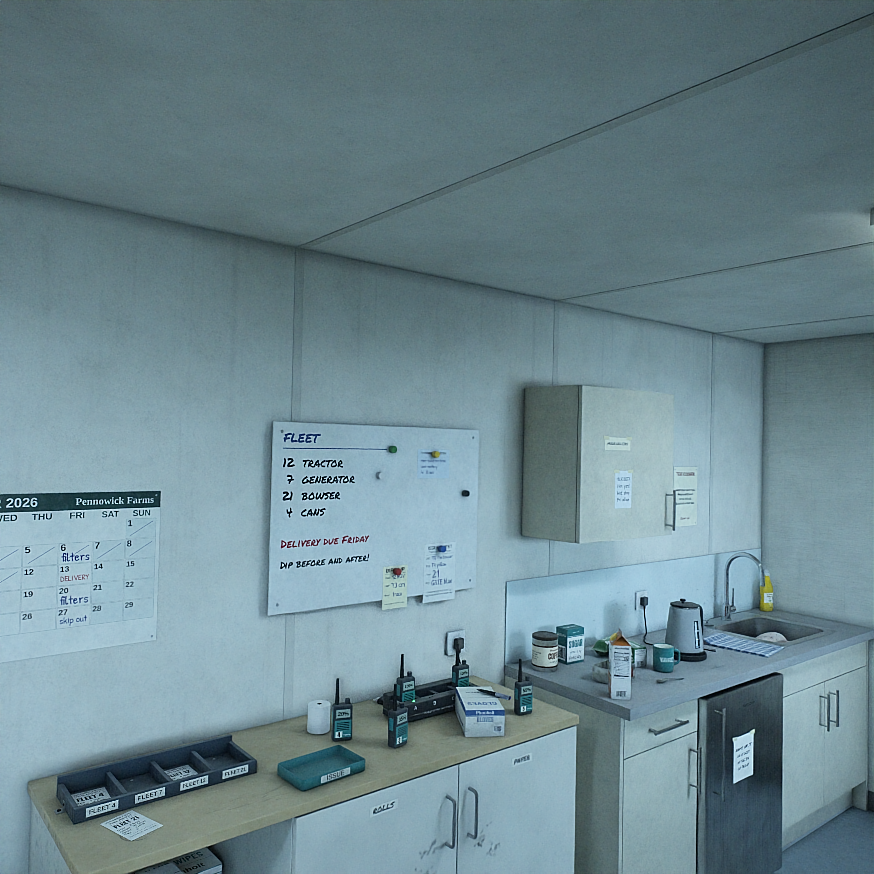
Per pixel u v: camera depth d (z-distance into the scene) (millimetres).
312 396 2425
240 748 2051
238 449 2266
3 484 1877
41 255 1929
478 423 2882
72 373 1975
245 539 2281
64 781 1834
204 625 2201
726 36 1128
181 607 2158
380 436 2561
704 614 3863
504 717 2267
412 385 2680
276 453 2316
